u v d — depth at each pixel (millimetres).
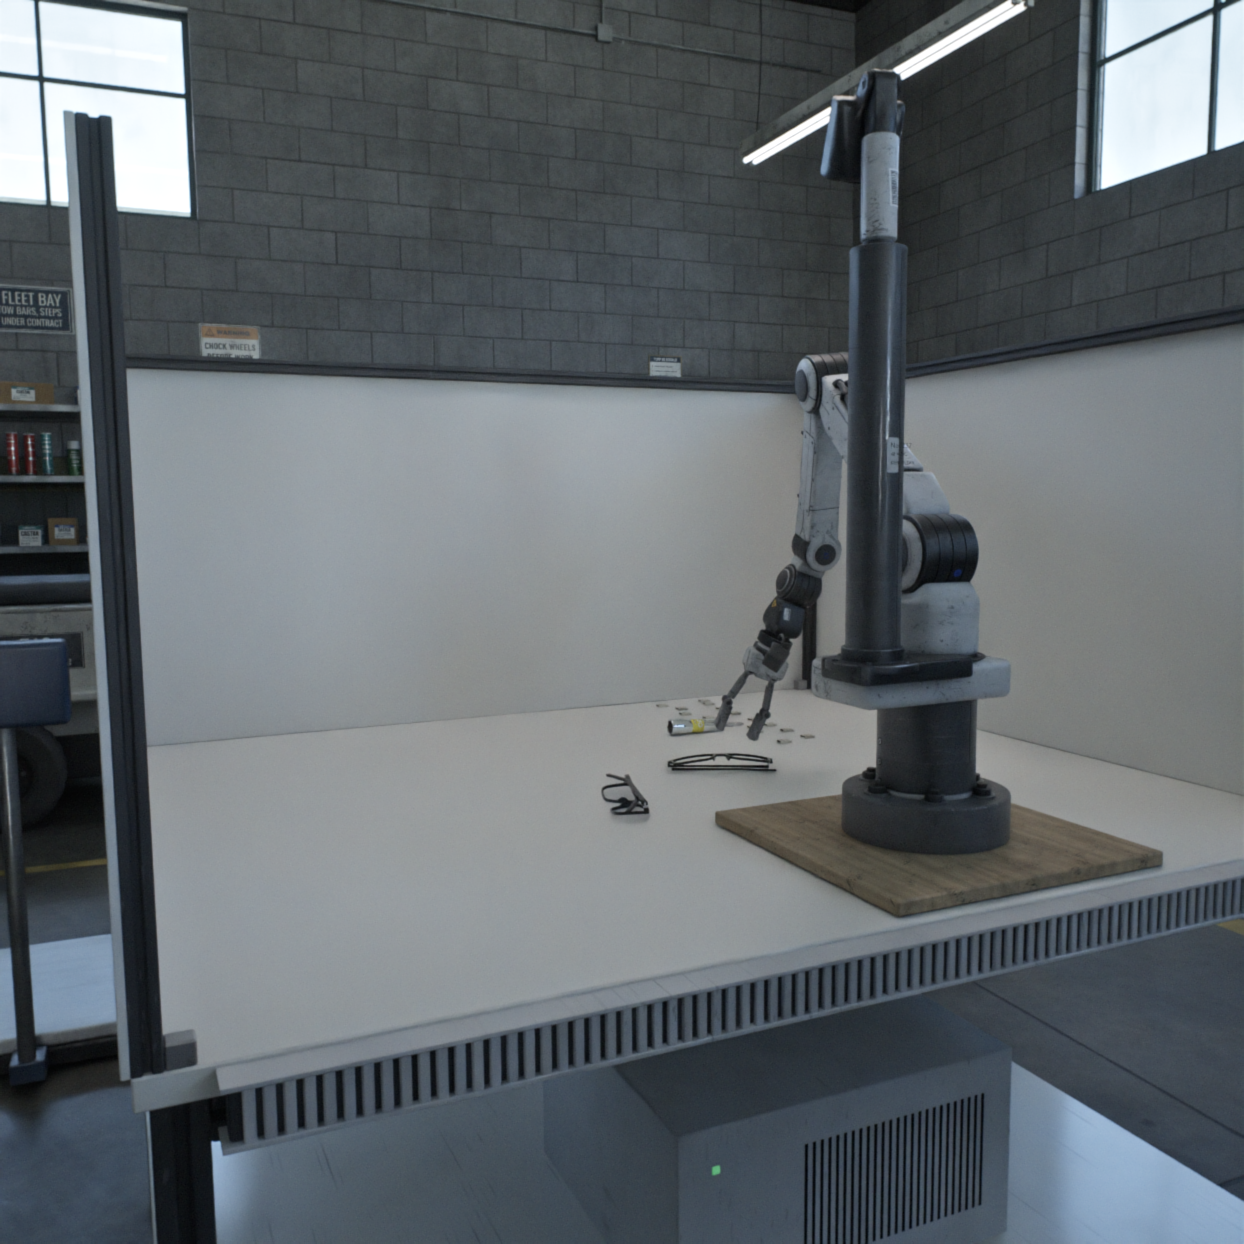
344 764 1565
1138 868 1079
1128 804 1320
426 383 1822
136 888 697
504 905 1004
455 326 7288
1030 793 1374
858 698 1064
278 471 1739
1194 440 1389
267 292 6831
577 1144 1373
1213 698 1384
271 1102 710
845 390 1255
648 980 850
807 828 1180
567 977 849
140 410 1650
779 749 1635
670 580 2040
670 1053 1287
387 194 7047
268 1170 1454
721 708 1482
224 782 1468
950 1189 1274
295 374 1734
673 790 1405
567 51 7401
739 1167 1149
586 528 1962
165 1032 766
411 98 7047
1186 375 1395
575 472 1944
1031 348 1604
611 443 1967
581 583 1967
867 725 1806
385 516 1814
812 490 1373
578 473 1946
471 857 1143
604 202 7596
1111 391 1500
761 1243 1170
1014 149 6779
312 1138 1527
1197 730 1407
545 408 1910
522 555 1917
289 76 6762
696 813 1299
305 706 1789
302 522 1761
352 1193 1403
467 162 7218
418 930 946
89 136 645
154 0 6447
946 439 1798
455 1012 792
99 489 664
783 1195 1176
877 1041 1311
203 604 1711
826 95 6050
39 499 6463
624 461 1980
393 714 1850
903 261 1017
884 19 7882
